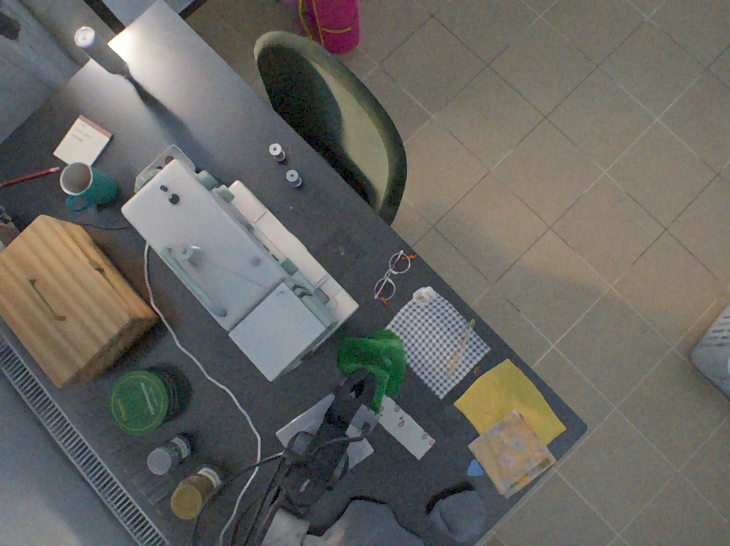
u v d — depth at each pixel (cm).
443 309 95.7
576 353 162.7
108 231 101.6
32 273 88.1
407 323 95.7
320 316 68.0
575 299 165.2
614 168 170.7
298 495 67.9
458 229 170.5
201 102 104.5
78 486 101.6
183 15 165.2
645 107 173.1
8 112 114.7
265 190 101.0
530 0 181.0
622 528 154.3
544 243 168.3
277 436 94.1
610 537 154.2
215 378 96.2
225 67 105.3
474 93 177.0
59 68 137.4
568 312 164.7
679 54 175.3
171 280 99.4
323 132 120.4
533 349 163.6
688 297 163.3
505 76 177.3
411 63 179.8
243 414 95.0
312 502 67.9
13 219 103.1
